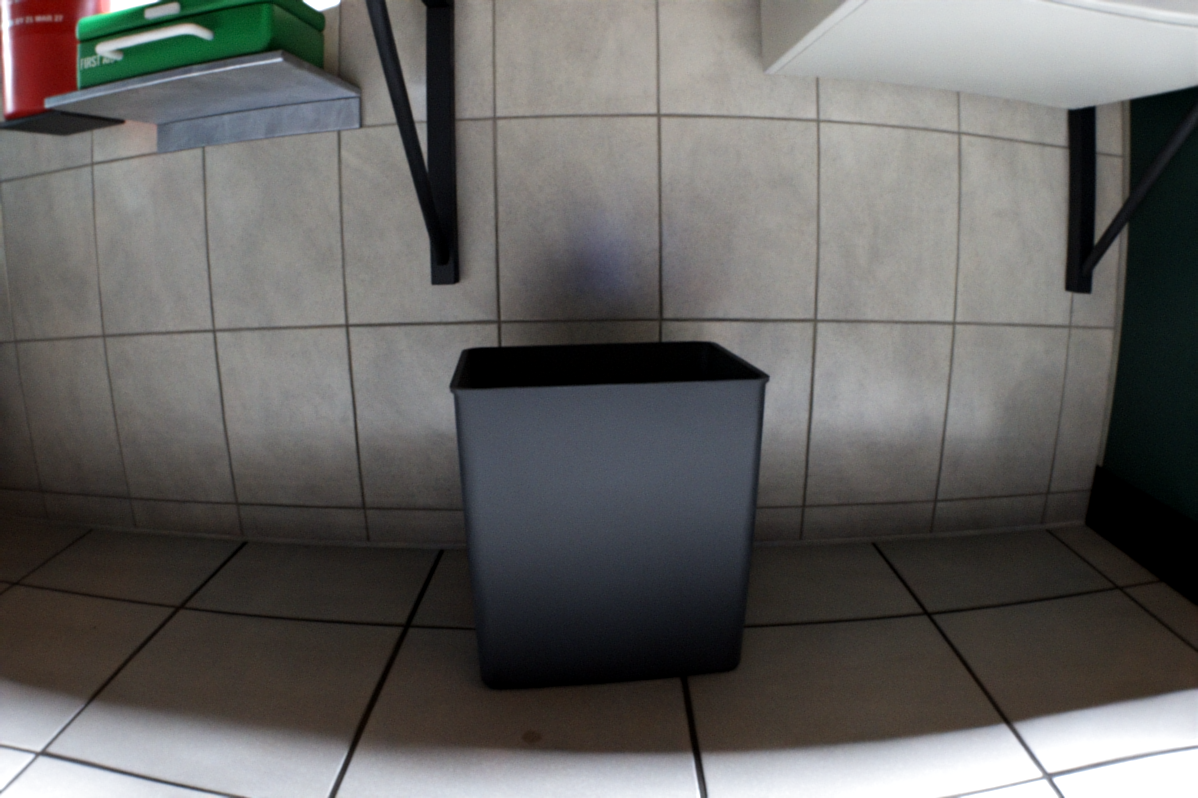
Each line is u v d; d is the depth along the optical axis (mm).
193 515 996
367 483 975
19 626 703
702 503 644
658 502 639
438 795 529
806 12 609
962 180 860
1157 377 797
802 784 530
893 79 780
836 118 848
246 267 907
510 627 657
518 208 885
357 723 615
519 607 652
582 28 829
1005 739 544
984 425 939
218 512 993
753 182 871
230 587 858
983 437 943
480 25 830
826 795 514
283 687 661
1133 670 602
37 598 774
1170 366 768
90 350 938
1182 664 594
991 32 523
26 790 462
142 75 621
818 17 575
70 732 541
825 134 854
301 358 936
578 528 638
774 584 873
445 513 983
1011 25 492
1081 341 906
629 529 643
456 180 878
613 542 645
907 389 929
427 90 819
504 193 881
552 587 650
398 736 601
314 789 523
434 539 993
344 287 914
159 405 956
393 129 863
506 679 671
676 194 877
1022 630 715
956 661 676
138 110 729
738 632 686
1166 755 479
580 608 659
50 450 979
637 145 864
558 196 881
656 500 639
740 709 637
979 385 925
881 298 901
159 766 520
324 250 901
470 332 923
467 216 888
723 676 691
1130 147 814
